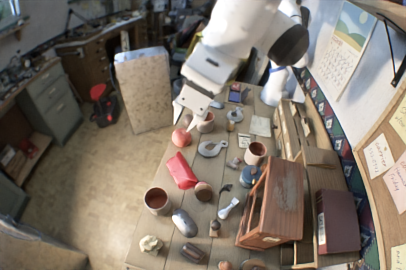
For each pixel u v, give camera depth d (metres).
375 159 0.311
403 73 0.228
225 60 0.244
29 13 0.894
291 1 0.336
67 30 1.570
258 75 1.399
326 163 0.465
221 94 1.054
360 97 0.413
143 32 2.590
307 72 0.848
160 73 1.393
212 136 0.803
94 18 1.978
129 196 1.267
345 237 0.272
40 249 0.453
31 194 1.043
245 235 0.404
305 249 0.374
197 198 0.555
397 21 0.144
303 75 0.902
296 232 0.282
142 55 1.211
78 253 0.753
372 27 0.317
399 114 0.243
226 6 0.192
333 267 0.333
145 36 2.710
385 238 0.202
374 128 0.330
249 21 0.196
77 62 1.605
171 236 0.482
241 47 0.233
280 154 0.698
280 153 0.700
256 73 1.498
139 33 2.478
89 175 1.336
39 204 1.009
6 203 0.703
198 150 0.724
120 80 1.261
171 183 0.619
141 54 1.257
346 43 0.472
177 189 0.605
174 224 0.512
